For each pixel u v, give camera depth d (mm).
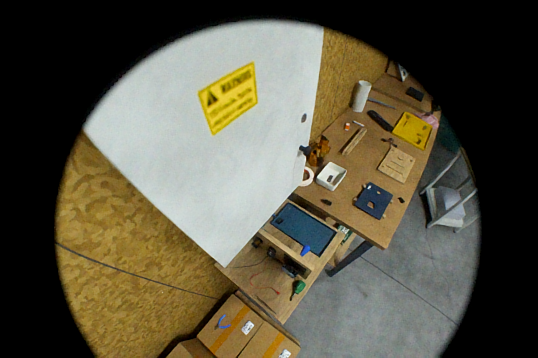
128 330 635
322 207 846
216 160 285
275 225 841
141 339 748
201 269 850
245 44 197
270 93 288
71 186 268
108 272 437
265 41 214
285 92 316
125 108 146
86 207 313
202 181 288
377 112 1134
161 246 554
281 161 464
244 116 276
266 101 293
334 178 908
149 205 439
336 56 689
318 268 751
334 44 619
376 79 1333
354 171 925
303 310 1489
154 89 157
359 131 1011
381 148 988
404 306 1442
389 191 865
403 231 1723
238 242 540
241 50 199
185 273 756
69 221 294
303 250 680
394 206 829
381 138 1023
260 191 466
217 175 307
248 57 213
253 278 749
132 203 397
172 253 616
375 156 964
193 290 905
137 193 394
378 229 786
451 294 1437
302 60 294
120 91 132
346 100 1081
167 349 1064
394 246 1666
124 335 629
